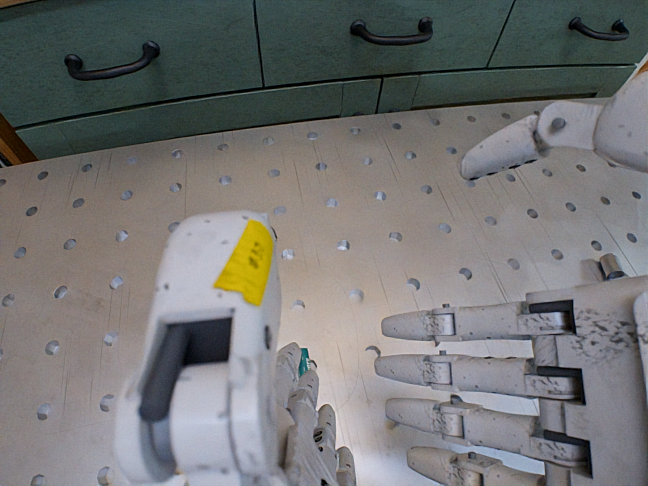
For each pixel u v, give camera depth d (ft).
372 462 0.737
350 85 1.640
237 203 1.104
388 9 1.357
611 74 1.927
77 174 1.149
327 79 1.584
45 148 1.506
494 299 0.958
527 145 0.307
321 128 1.307
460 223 1.095
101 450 0.719
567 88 1.960
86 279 0.942
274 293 0.198
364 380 0.833
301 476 0.192
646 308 0.243
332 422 0.554
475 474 0.391
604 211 1.149
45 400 0.765
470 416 0.407
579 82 1.935
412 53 1.560
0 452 0.692
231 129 1.731
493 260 1.026
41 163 1.173
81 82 1.302
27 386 0.778
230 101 1.564
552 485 0.307
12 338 0.838
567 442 0.301
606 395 0.270
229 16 1.245
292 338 0.882
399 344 0.883
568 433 0.297
